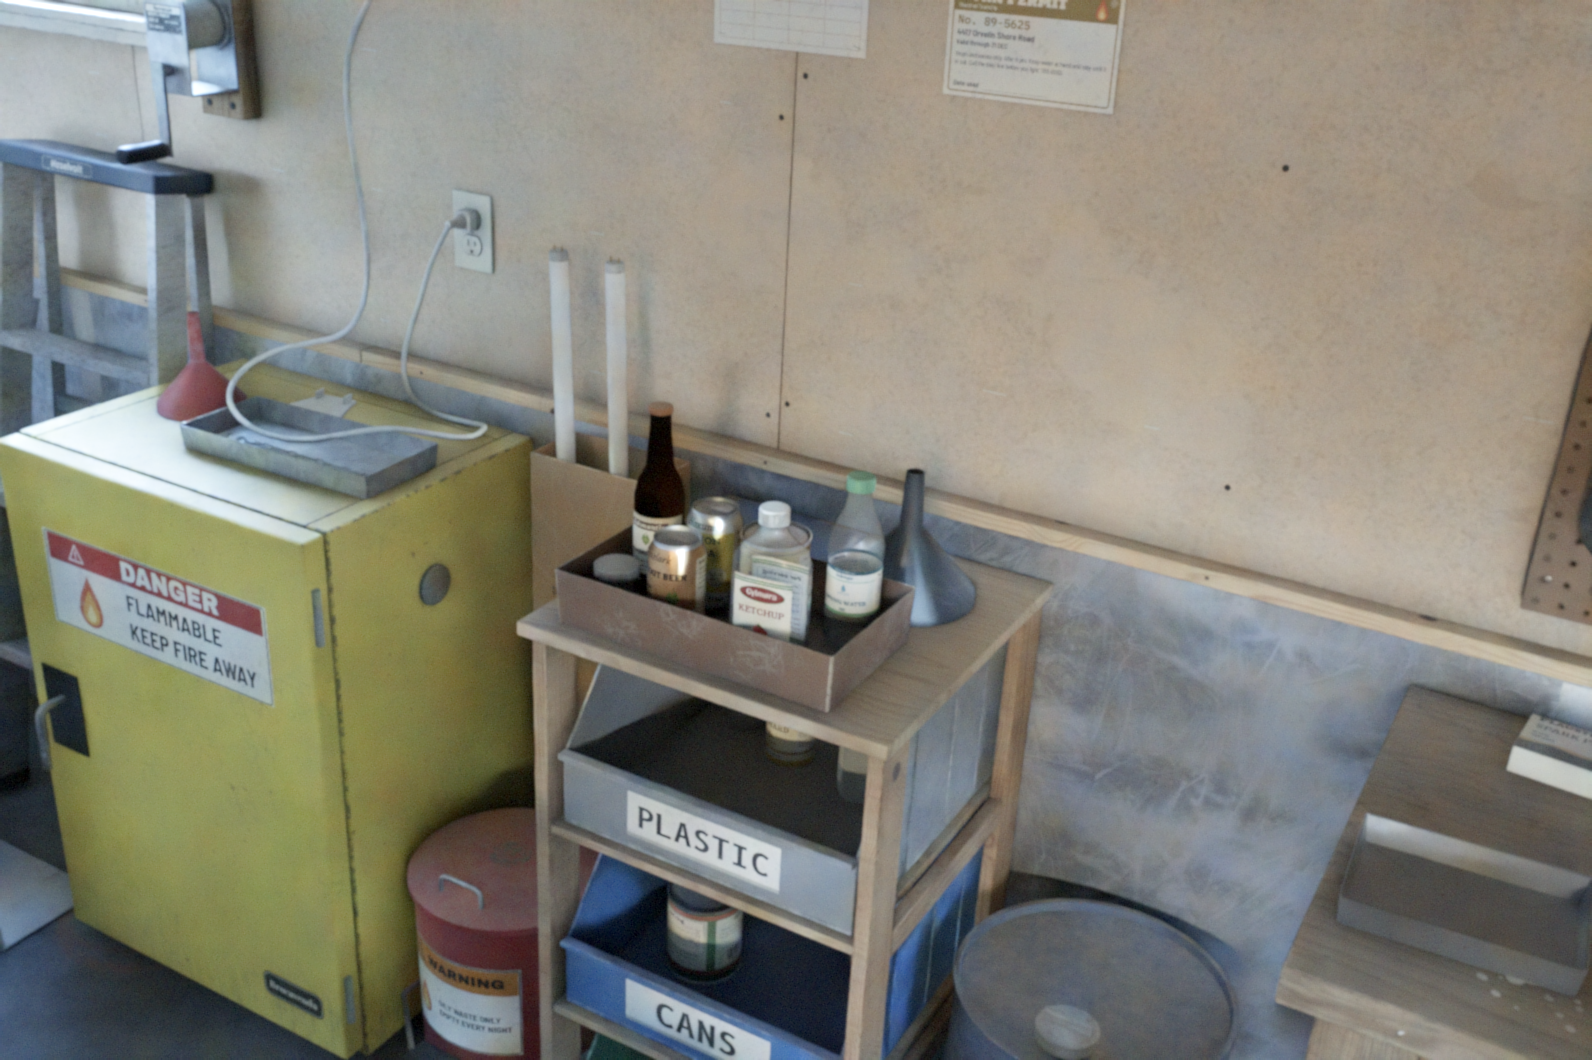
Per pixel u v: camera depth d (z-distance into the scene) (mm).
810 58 1963
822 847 1764
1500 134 1607
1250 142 1733
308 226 2494
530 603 2457
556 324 2117
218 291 2649
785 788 2042
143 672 2263
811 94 1979
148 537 2149
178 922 2442
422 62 2270
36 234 2840
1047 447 1979
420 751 2306
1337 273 1733
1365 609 1814
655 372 2247
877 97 1935
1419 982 1340
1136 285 1851
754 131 2037
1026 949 2011
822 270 2055
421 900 2173
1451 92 1617
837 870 1765
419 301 2308
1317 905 1430
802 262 2066
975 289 1956
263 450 2177
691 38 2037
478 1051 2229
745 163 2059
